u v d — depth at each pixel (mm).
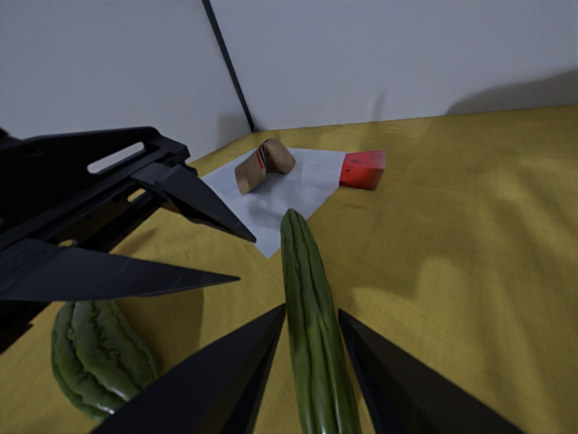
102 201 69
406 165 197
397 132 284
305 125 510
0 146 50
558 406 57
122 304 146
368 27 271
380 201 161
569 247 91
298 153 337
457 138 214
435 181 162
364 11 262
